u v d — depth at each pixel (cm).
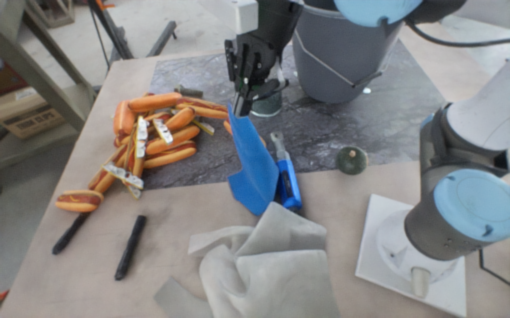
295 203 50.7
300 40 54.9
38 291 48.8
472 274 44.5
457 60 78.5
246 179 58.8
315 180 58.0
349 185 56.5
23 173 169.9
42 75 124.2
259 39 28.8
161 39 229.2
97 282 48.9
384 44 54.5
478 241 29.5
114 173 57.9
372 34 50.6
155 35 264.2
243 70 34.6
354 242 49.3
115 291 47.7
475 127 32.7
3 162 145.5
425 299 41.6
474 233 28.6
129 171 58.1
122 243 53.0
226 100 76.4
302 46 55.2
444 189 31.0
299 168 60.1
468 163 33.7
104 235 54.4
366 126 65.9
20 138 153.0
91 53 253.6
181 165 63.5
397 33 54.8
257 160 45.8
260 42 30.7
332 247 49.1
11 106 144.0
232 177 60.1
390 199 52.2
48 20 285.2
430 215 33.2
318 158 61.3
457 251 33.0
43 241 54.8
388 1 15.7
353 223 51.5
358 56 55.2
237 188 58.3
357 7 16.5
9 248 139.4
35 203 155.2
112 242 53.3
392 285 43.1
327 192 56.0
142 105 63.5
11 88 197.7
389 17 16.4
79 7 322.3
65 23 293.5
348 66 57.6
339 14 46.8
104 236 54.3
